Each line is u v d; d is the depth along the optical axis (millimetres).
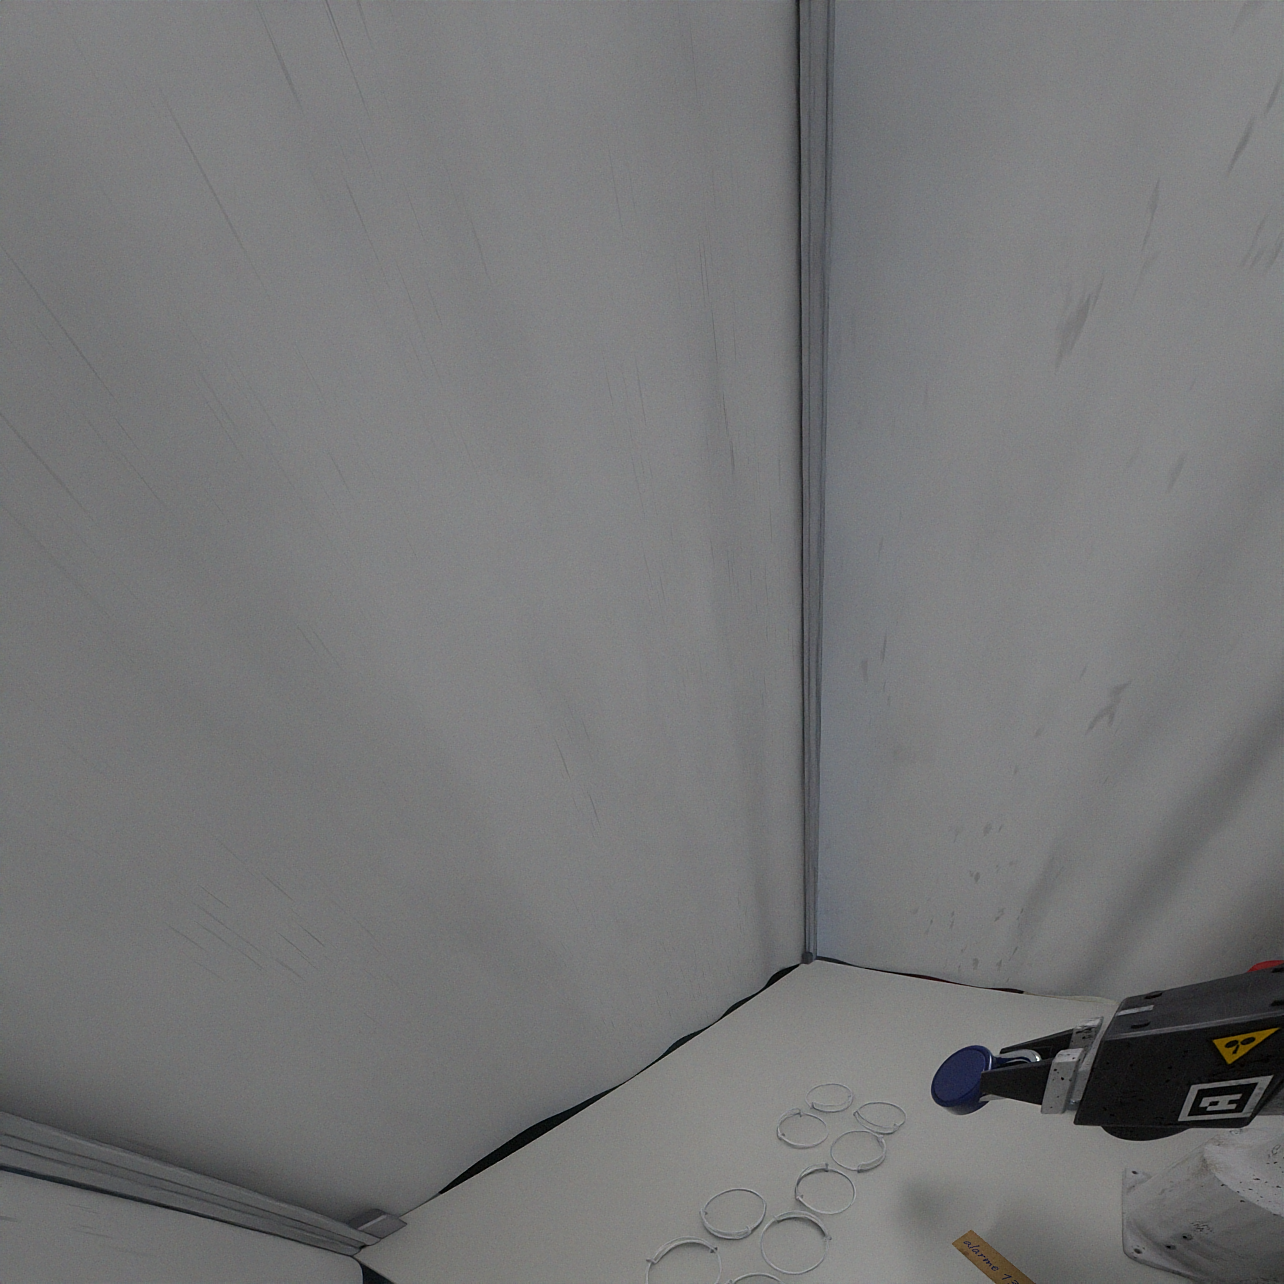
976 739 516
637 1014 475
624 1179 376
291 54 256
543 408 311
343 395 260
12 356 216
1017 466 432
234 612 244
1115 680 455
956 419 436
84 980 236
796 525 484
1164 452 409
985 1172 378
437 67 278
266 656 250
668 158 357
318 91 260
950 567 466
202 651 241
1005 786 527
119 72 226
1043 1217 339
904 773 555
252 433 241
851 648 531
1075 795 502
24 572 222
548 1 312
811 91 411
